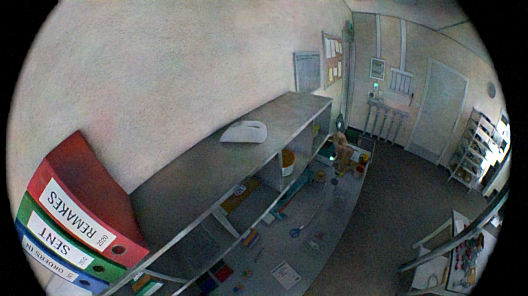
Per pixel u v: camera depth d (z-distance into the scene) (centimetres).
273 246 75.4
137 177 36.4
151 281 25.3
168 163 43.8
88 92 16.9
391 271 81.9
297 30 65.3
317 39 84.8
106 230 12.9
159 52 28.2
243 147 43.1
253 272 64.5
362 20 136.7
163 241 22.7
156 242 22.4
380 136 251.8
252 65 55.0
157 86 32.6
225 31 39.3
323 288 99.4
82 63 11.7
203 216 27.9
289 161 57.0
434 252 38.9
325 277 108.6
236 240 42.3
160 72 31.4
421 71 110.9
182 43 31.7
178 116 41.5
